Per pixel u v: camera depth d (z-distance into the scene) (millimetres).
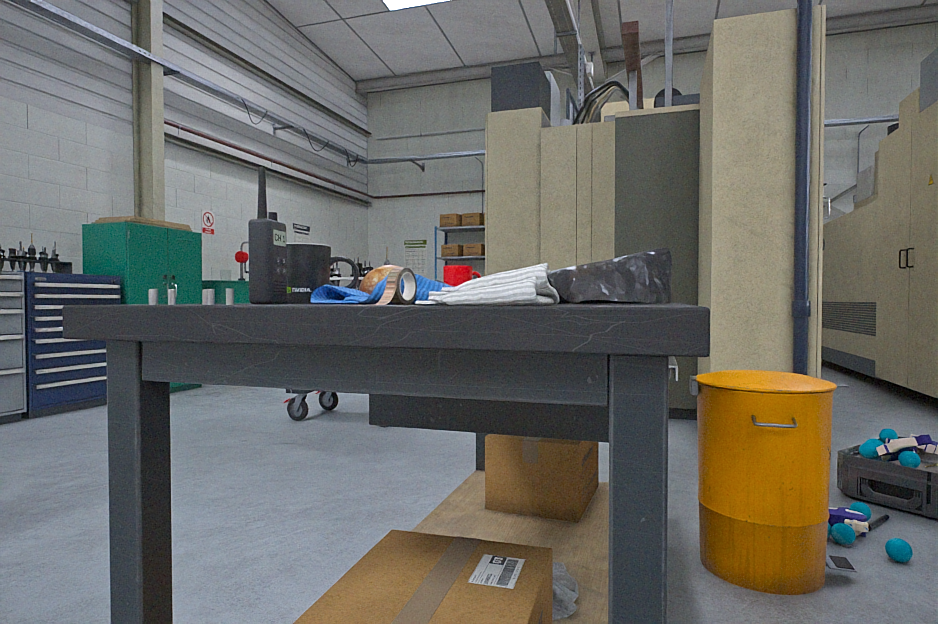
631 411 501
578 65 5041
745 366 2908
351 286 916
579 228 5000
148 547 691
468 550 974
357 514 2209
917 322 4362
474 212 9471
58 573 1734
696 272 3877
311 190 8418
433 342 525
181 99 6118
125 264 4654
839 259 6383
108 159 5298
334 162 9037
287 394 5016
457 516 1658
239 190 6965
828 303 6778
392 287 665
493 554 960
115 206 5369
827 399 1614
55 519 2161
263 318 582
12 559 1828
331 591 838
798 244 2764
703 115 3511
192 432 3579
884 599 1581
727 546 1675
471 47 8453
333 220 8999
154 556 700
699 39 7981
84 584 1667
